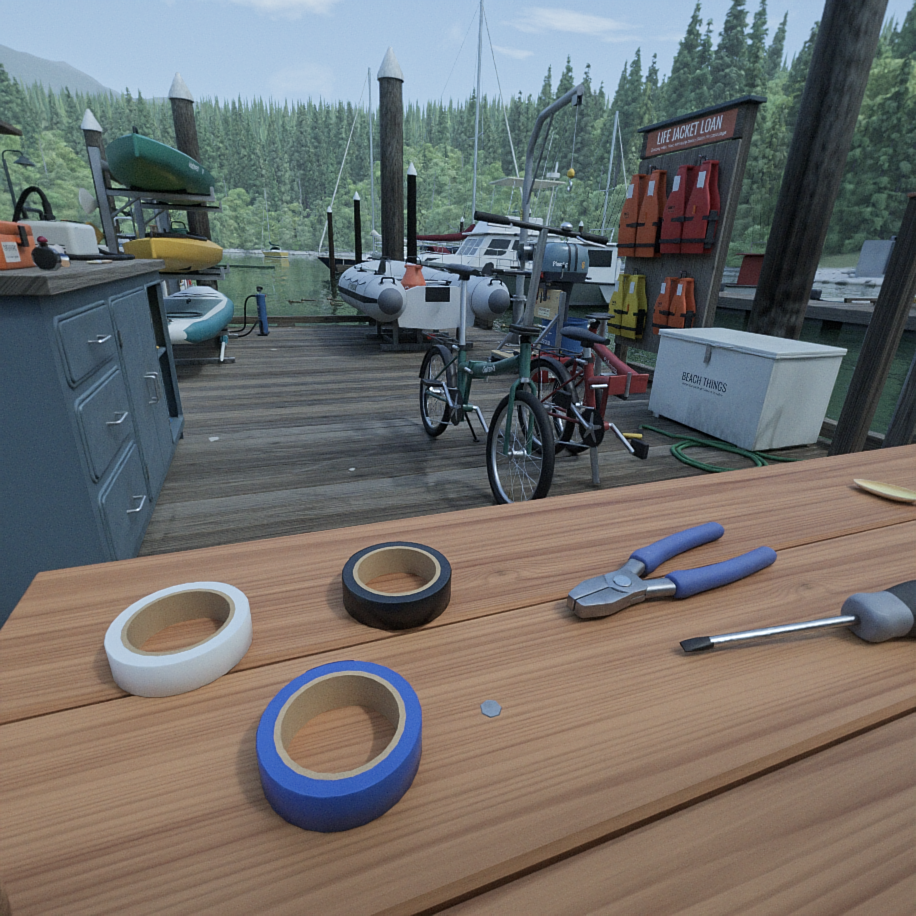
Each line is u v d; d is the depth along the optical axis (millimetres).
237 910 168
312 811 187
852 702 256
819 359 2682
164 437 2110
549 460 1780
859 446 2282
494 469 2178
